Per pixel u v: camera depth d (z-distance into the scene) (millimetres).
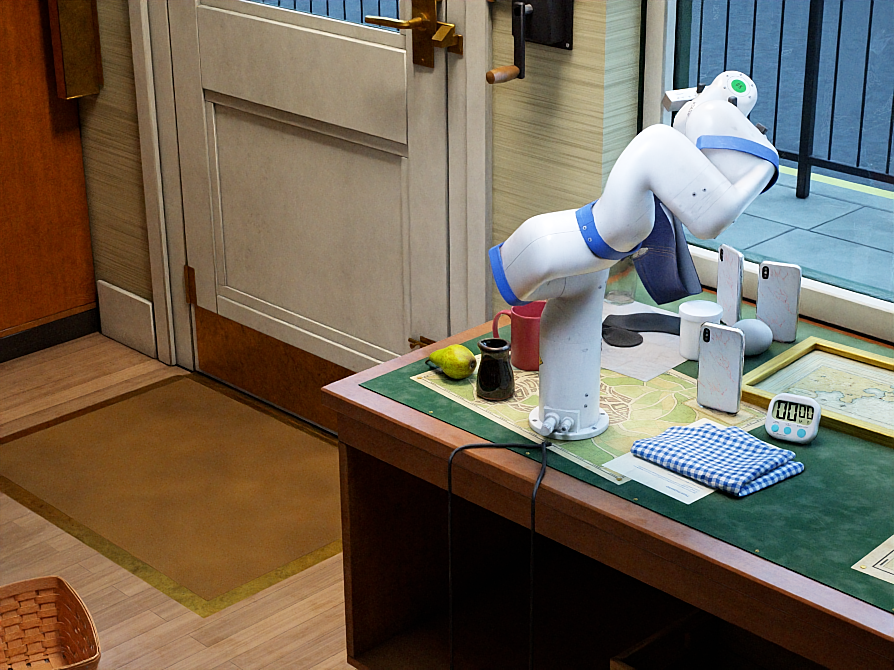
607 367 2795
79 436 3979
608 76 3040
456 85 3324
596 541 2400
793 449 2506
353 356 3820
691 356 2815
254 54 3768
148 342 4413
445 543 3034
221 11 3813
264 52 3739
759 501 2356
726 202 2209
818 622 2108
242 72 3819
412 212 3529
